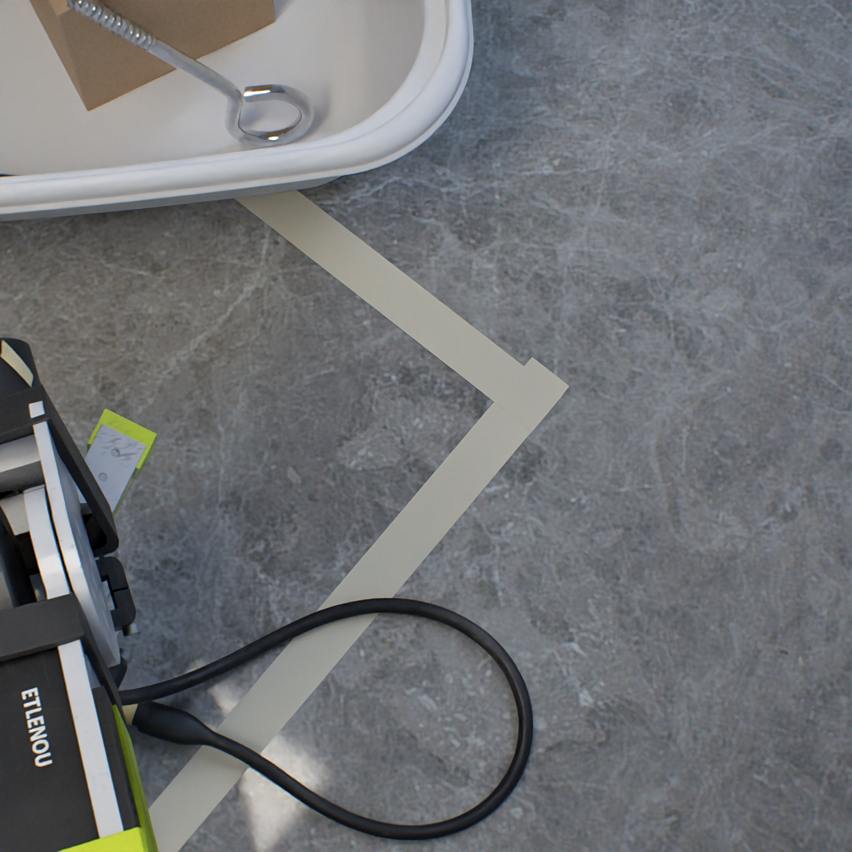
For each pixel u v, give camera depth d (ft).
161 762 2.845
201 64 2.922
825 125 3.138
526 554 2.940
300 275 3.048
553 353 3.024
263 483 2.959
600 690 2.889
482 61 3.152
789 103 3.146
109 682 1.811
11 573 1.811
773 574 2.941
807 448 2.994
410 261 3.058
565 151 3.113
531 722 2.856
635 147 3.118
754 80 3.155
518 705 2.862
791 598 2.932
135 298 3.032
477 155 3.108
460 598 2.920
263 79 3.128
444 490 2.962
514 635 2.908
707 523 2.959
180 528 2.938
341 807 2.835
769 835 2.838
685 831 2.837
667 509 2.964
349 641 2.899
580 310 3.044
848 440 2.999
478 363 3.016
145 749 2.850
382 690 2.881
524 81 3.144
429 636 2.904
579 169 3.106
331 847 2.819
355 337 3.023
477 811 2.817
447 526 2.948
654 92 3.145
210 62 3.134
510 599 2.922
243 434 2.978
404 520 2.949
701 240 3.079
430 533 2.944
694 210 3.092
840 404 3.014
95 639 1.801
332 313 3.033
